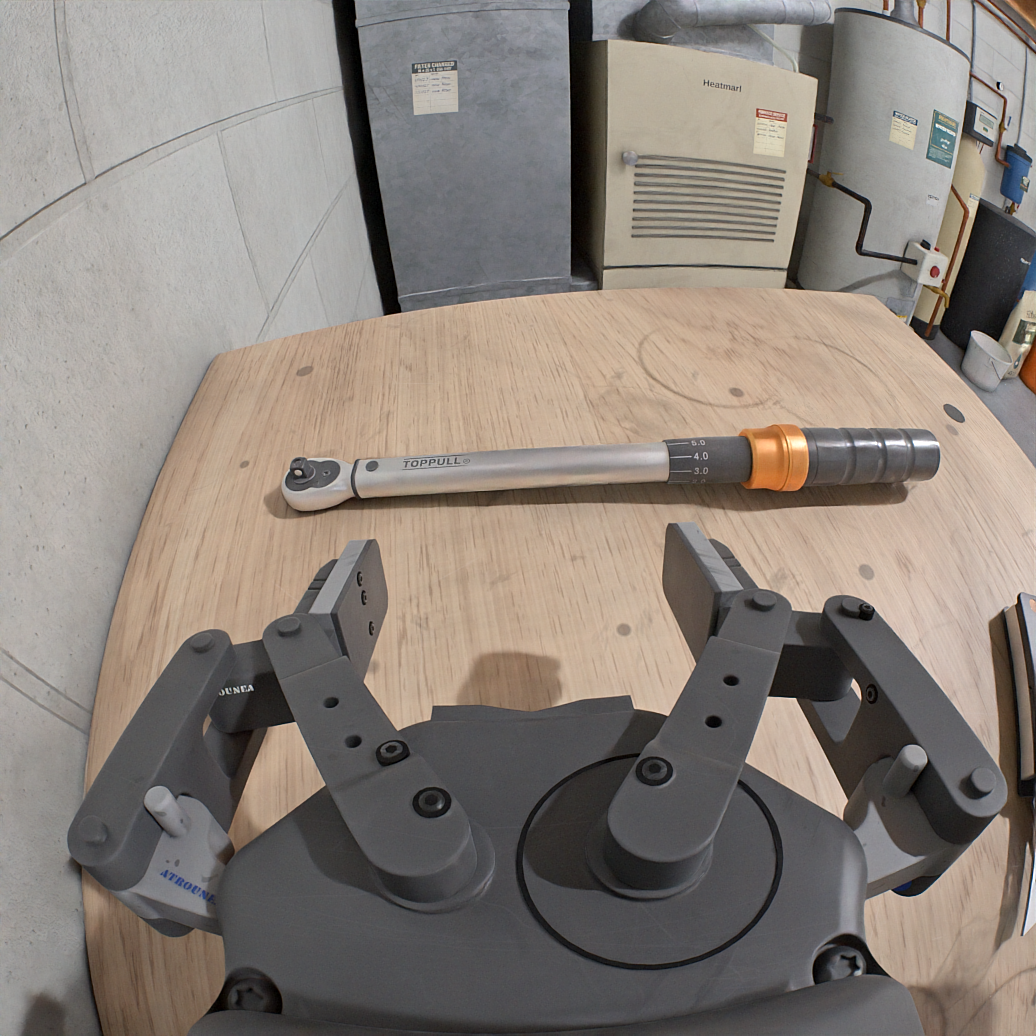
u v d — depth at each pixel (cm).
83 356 17.3
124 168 18.0
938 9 78.7
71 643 15.0
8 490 12.3
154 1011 7.1
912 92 84.7
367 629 11.9
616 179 95.4
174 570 19.4
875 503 20.2
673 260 112.4
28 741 10.8
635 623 17.4
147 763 5.7
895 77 84.7
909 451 18.5
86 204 15.5
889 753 6.1
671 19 69.2
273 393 27.4
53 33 7.1
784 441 18.9
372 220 111.9
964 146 119.3
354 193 89.5
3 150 8.2
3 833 7.5
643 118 84.3
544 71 77.2
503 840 5.3
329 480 20.6
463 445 23.5
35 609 13.1
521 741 6.8
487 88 79.0
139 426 22.4
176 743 6.3
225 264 33.5
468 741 6.8
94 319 17.9
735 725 6.0
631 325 30.1
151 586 18.9
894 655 7.2
